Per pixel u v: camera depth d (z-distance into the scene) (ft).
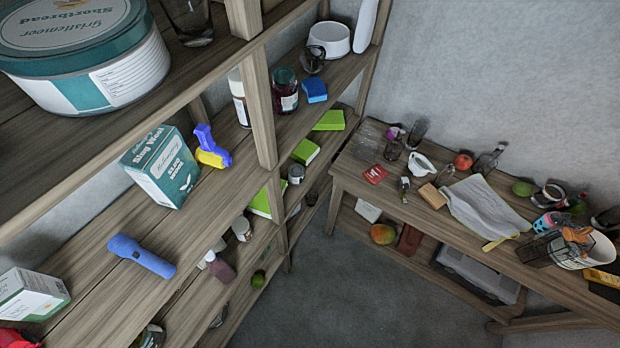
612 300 3.048
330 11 3.793
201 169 2.471
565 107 3.055
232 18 1.358
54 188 0.911
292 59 3.425
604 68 2.644
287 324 5.316
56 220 1.982
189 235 2.113
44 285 1.712
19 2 1.120
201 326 2.905
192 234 2.118
